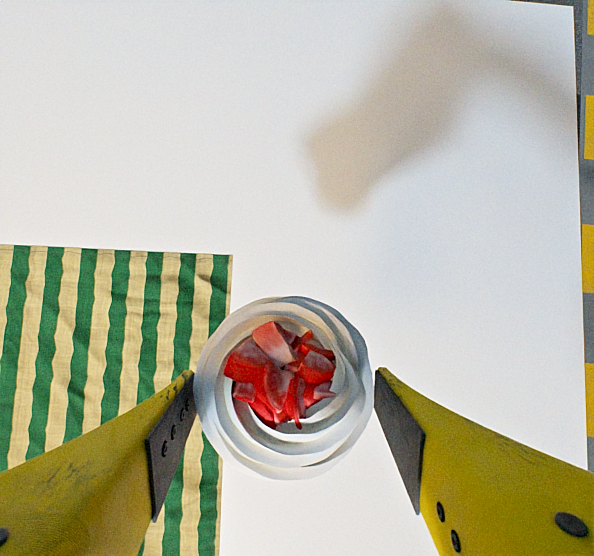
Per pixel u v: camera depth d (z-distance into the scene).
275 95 0.367
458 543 0.070
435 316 0.356
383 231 0.360
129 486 0.076
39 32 0.359
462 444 0.080
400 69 0.377
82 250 0.342
